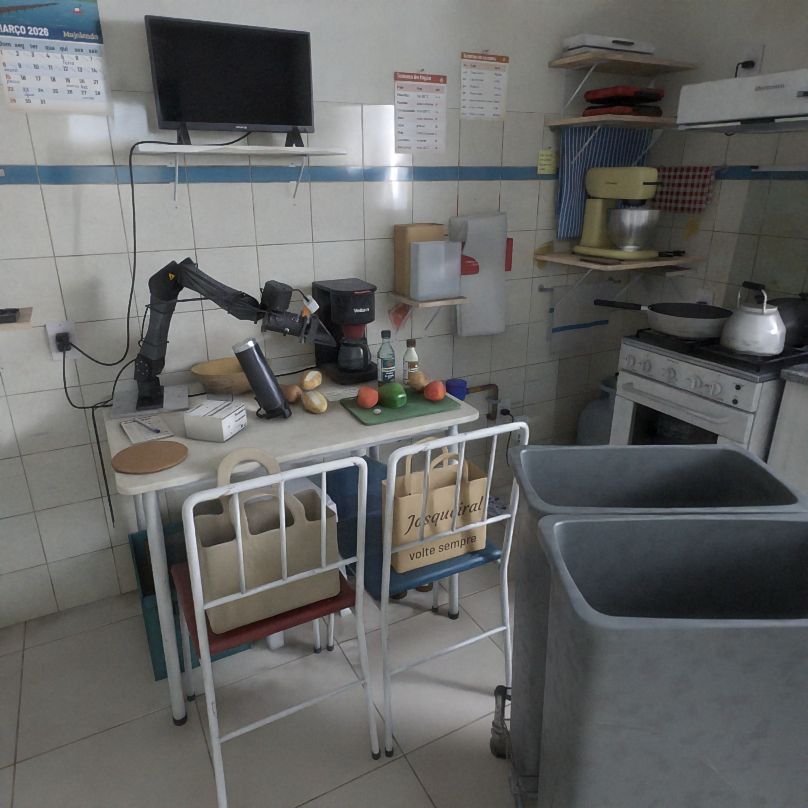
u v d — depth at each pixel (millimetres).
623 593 1070
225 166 1904
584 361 2925
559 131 2449
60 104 1654
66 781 1508
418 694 1757
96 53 1658
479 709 1707
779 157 2204
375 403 1791
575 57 2210
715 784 911
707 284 2539
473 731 1640
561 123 2323
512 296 2597
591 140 2472
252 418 1748
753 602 1074
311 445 1573
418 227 2164
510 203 2446
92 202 1764
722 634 782
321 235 2118
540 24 2266
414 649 1923
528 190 2467
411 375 2002
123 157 1766
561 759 972
